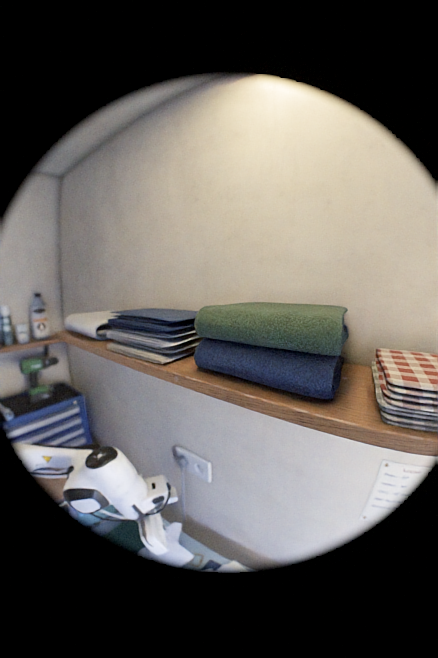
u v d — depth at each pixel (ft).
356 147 1.258
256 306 1.272
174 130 2.016
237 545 2.336
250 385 1.132
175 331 1.511
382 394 0.845
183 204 2.070
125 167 2.479
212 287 2.016
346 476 1.573
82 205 3.131
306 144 1.421
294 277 1.613
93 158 2.867
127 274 2.672
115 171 2.595
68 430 3.316
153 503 1.492
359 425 0.783
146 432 2.927
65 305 3.847
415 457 1.290
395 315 1.300
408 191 1.151
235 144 1.703
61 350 3.990
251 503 2.117
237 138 1.685
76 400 3.425
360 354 1.441
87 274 3.234
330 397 0.919
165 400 2.595
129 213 2.521
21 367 2.982
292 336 0.945
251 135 1.619
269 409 0.978
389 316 1.319
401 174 1.151
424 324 1.215
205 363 1.240
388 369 0.875
